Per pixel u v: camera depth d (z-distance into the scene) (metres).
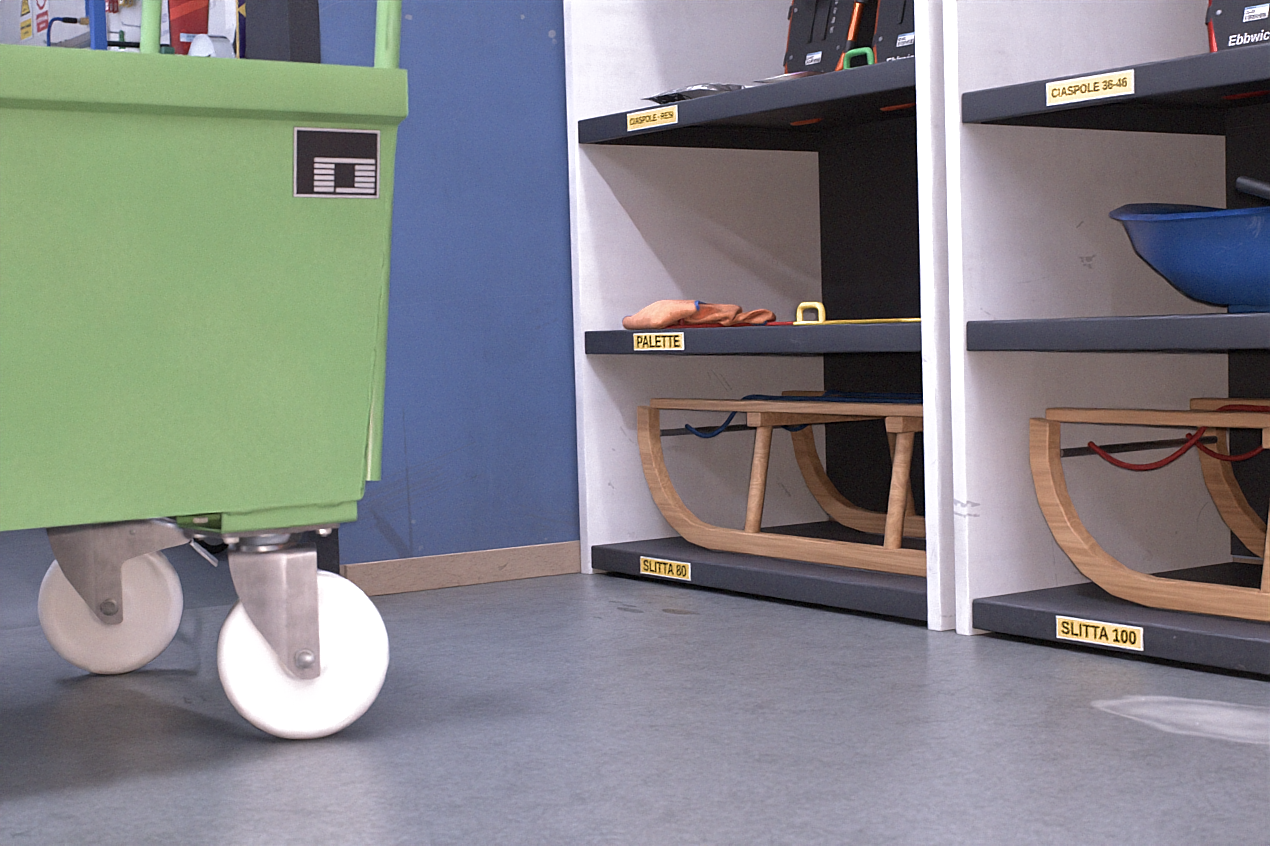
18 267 1.791
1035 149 2.638
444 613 2.942
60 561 2.452
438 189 3.221
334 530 3.120
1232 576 2.730
